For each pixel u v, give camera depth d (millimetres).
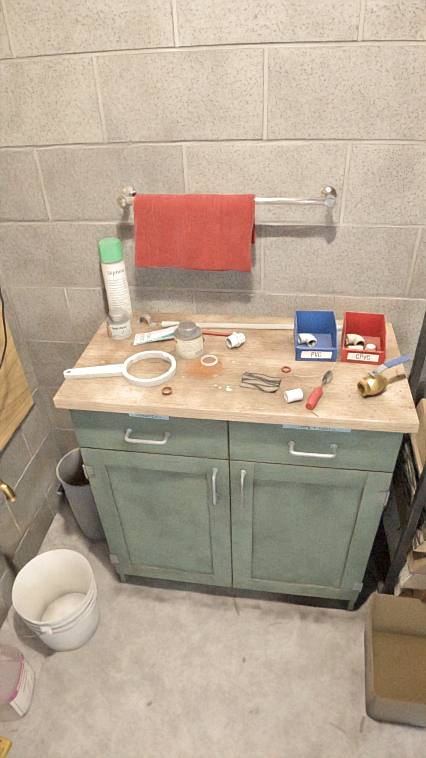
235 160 1192
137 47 1073
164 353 1269
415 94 1044
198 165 1213
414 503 1268
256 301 1418
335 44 1016
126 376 1195
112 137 1202
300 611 1598
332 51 1021
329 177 1181
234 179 1220
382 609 1462
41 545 1849
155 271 1411
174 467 1270
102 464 1308
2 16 1071
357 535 1323
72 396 1165
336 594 1517
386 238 1250
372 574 1694
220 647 1514
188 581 1602
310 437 1133
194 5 1008
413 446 1428
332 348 1212
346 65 1033
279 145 1155
